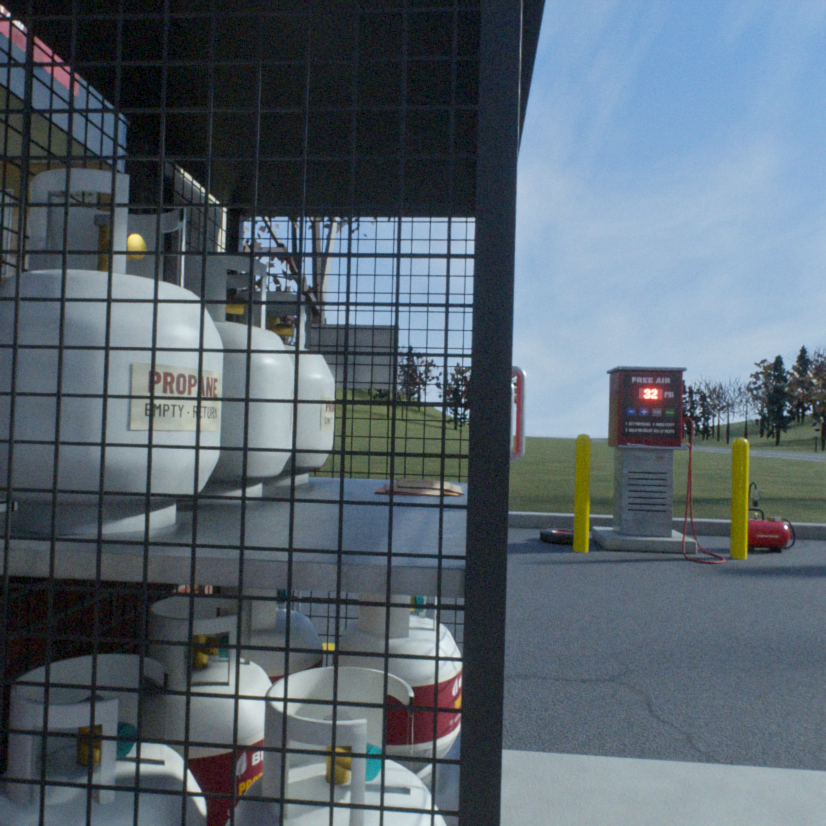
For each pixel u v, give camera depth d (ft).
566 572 14.592
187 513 3.473
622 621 10.885
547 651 9.281
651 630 10.429
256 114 2.301
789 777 6.012
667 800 5.573
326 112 4.301
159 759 3.162
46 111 2.377
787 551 18.195
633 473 18.001
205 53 3.655
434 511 3.867
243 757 3.932
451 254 2.249
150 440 2.302
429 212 6.223
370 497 4.538
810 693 8.024
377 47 3.549
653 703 7.585
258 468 4.109
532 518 21.289
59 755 3.133
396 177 5.379
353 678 3.259
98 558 2.307
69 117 2.355
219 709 3.928
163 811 2.883
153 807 2.856
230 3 3.214
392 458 2.234
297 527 3.107
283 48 3.585
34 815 2.706
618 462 18.504
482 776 2.133
